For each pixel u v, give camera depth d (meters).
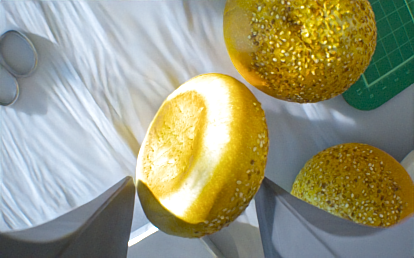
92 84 0.172
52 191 0.191
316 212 0.095
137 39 0.166
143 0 0.160
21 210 0.195
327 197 0.152
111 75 0.171
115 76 0.171
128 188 0.137
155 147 0.152
